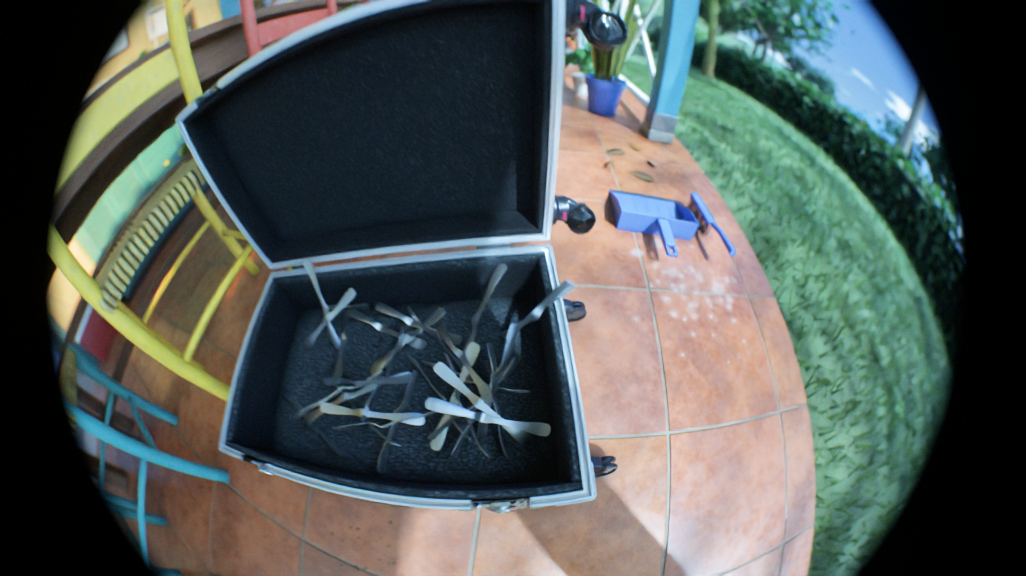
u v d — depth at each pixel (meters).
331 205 0.403
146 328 0.271
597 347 0.526
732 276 0.614
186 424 0.353
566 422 0.280
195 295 0.648
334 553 0.267
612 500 0.346
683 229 0.676
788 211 0.830
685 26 0.640
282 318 0.439
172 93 0.179
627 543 0.290
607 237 0.710
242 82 0.180
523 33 0.234
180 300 0.635
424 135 0.334
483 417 0.348
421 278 0.451
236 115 0.231
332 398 0.393
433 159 0.366
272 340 0.401
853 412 0.293
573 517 0.334
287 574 0.203
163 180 0.406
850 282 0.557
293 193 0.369
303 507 0.316
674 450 0.383
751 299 0.565
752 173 0.989
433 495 0.231
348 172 0.361
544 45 0.212
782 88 2.455
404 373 0.373
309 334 0.469
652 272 0.633
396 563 0.276
